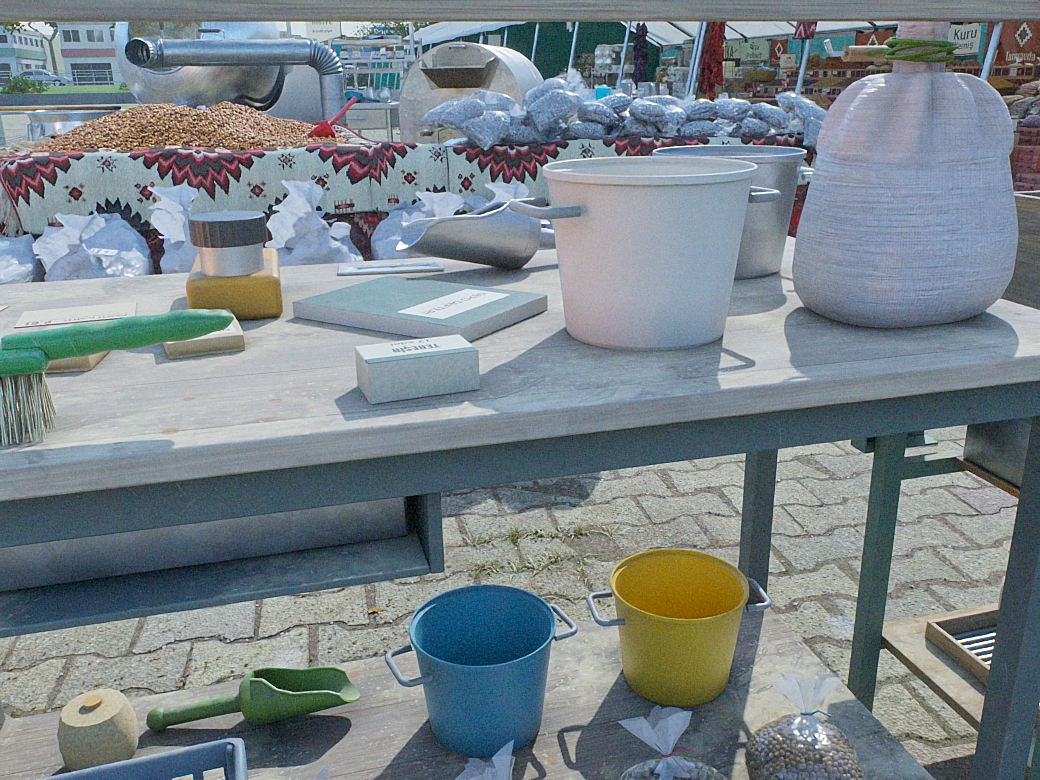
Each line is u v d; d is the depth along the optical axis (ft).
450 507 7.655
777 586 6.400
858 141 2.655
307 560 2.450
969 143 2.635
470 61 17.218
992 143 2.701
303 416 2.150
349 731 3.962
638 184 2.400
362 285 3.259
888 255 2.676
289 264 8.400
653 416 2.262
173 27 18.124
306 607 6.225
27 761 3.816
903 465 4.545
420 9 1.846
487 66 16.894
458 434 2.139
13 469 1.899
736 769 3.711
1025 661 2.996
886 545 4.659
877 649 4.865
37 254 8.724
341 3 1.805
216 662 5.660
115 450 1.968
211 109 10.036
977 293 2.775
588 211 2.507
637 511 7.530
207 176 9.255
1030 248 4.053
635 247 2.486
